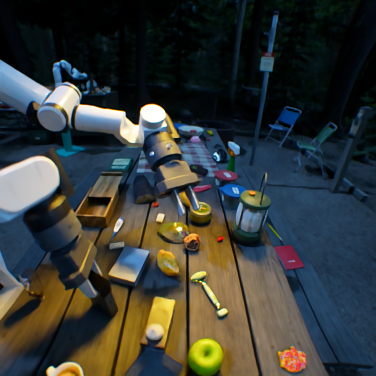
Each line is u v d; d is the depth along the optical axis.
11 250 1.480
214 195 0.977
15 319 0.414
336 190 2.709
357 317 1.167
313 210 2.304
